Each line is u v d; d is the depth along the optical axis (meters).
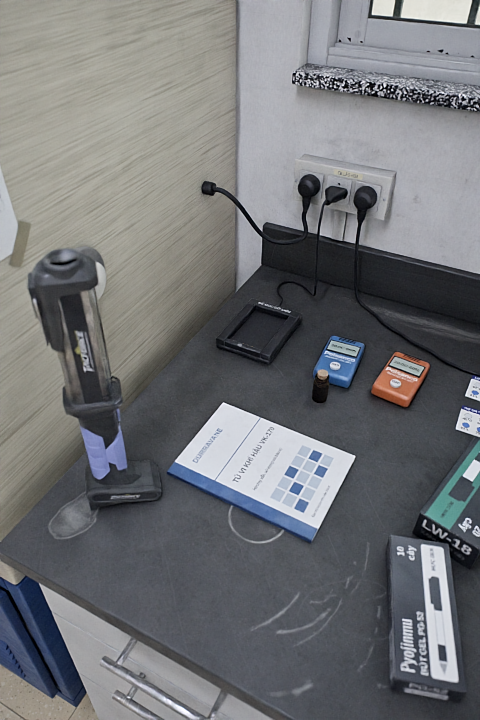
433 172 0.914
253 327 0.987
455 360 0.939
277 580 0.647
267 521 0.703
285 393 0.877
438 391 0.883
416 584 0.616
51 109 0.620
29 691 1.292
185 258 0.990
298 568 0.658
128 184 0.781
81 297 0.519
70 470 0.763
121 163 0.754
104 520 0.705
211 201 1.009
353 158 0.962
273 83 0.952
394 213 0.985
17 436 0.739
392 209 0.982
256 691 0.560
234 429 0.812
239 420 0.825
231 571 0.655
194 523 0.702
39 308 0.519
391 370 0.886
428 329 1.002
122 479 0.698
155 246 0.891
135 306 0.894
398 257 1.013
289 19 0.882
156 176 0.835
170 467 0.760
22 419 0.737
